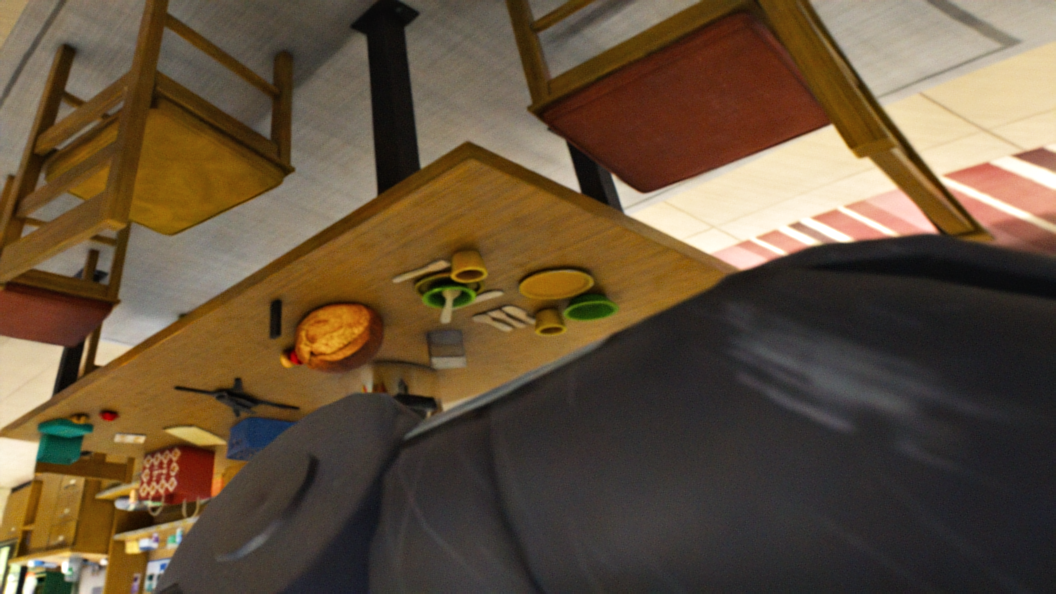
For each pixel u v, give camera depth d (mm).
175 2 1644
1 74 1868
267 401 2164
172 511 5139
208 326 1649
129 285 2969
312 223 2490
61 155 1528
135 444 2677
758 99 1277
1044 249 2572
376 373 1813
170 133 1396
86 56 1802
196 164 1482
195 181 1537
